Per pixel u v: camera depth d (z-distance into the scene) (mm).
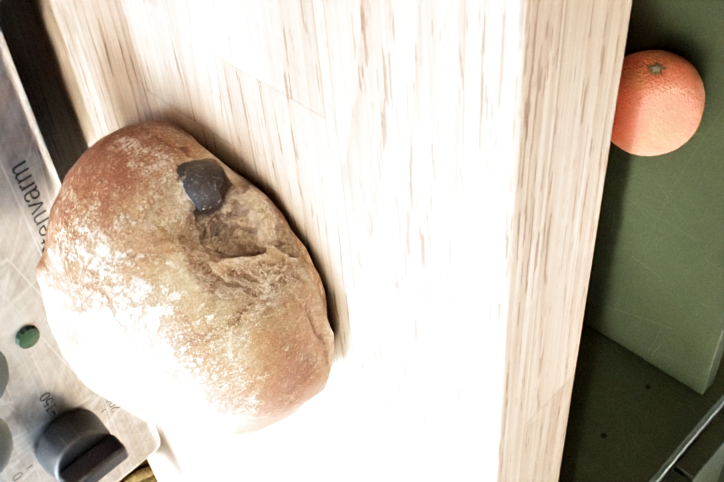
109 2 278
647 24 629
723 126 631
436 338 249
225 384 261
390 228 234
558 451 307
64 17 308
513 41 169
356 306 272
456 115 191
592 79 196
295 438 377
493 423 254
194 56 258
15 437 388
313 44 214
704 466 778
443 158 202
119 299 258
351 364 297
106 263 260
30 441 395
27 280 353
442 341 247
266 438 405
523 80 176
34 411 388
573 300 250
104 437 405
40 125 389
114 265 259
